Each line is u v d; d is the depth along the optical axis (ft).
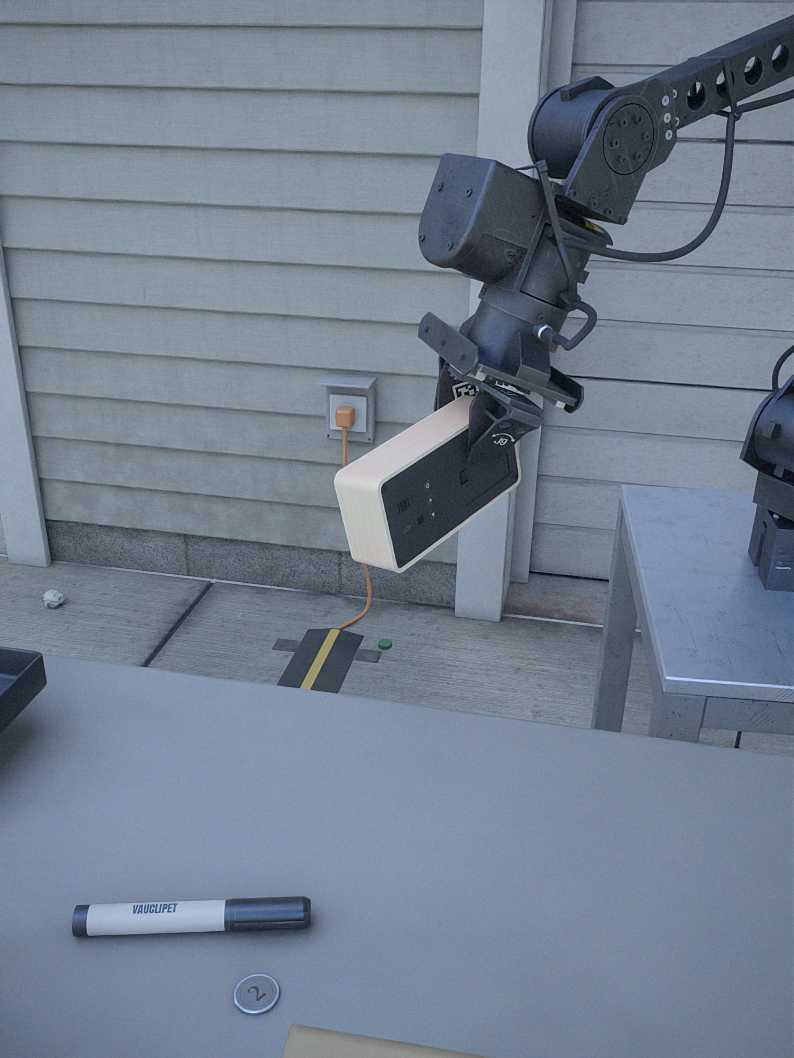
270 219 6.783
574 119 2.042
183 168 6.750
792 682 2.622
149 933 1.825
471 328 2.224
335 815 2.140
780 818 2.155
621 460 7.747
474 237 1.970
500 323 2.161
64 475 7.990
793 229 6.786
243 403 7.383
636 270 7.120
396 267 6.703
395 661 7.095
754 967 1.793
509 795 2.208
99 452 7.866
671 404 7.477
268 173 6.643
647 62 6.539
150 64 6.488
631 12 6.436
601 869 2.008
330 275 6.868
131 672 2.630
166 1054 1.615
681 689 2.645
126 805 2.157
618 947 1.829
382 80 6.225
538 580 8.265
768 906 1.926
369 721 2.450
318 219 6.715
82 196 6.952
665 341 7.287
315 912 1.893
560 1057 1.623
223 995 1.720
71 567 8.335
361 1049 1.628
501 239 2.001
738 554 3.320
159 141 6.676
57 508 8.154
